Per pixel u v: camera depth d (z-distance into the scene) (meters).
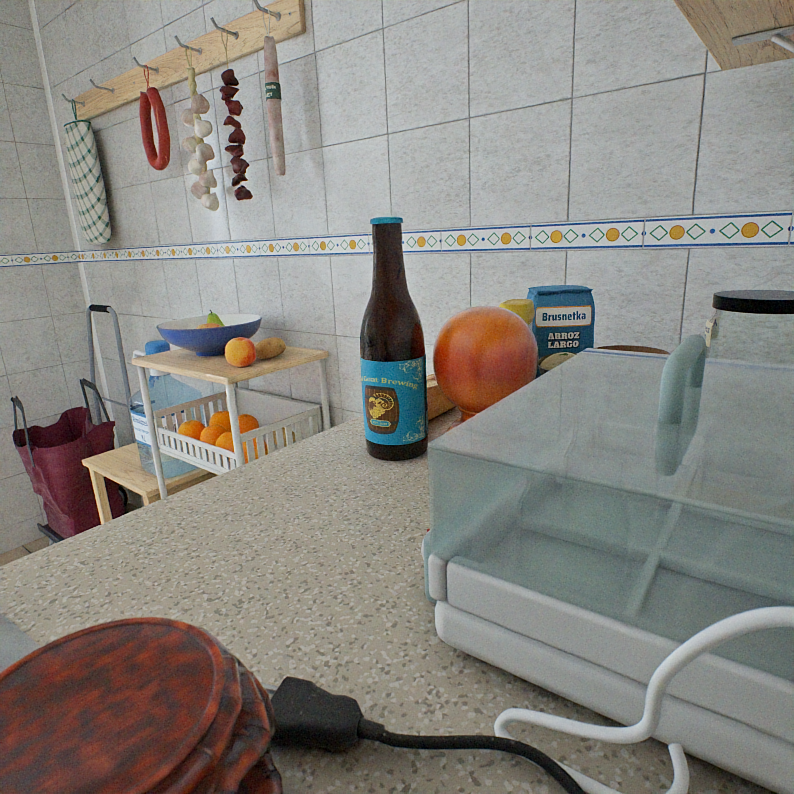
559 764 0.235
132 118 1.712
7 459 2.075
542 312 0.760
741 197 0.783
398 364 0.550
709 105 0.779
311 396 1.495
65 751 0.166
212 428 1.414
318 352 1.376
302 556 0.413
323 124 1.233
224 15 1.344
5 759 0.163
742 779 0.229
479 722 0.264
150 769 0.160
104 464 1.756
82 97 1.834
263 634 0.332
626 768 0.237
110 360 2.243
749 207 0.780
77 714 0.179
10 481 2.093
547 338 0.767
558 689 0.262
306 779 0.240
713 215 0.809
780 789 0.210
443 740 0.244
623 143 0.862
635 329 0.921
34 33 1.951
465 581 0.280
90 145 1.795
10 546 2.123
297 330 1.463
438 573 0.290
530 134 0.950
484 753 0.248
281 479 0.550
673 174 0.829
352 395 1.392
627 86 0.838
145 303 1.943
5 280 1.991
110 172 1.874
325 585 0.377
